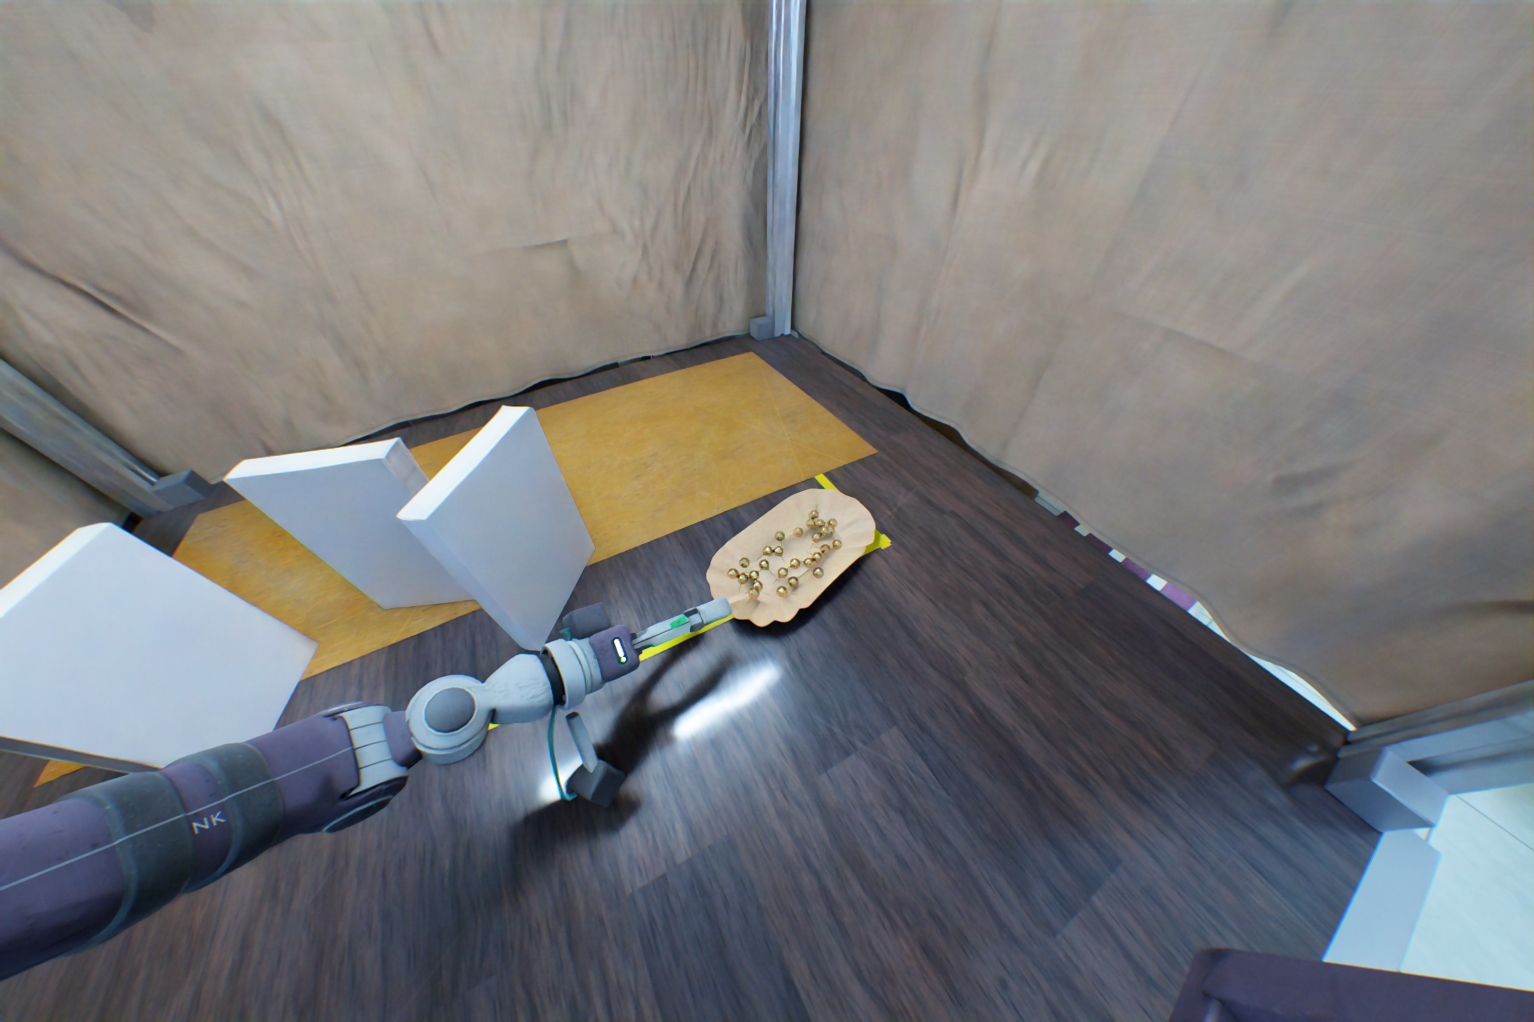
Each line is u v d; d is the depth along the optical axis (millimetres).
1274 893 242
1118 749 308
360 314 548
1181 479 371
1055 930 237
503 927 243
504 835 278
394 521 326
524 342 692
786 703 344
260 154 411
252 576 441
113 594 238
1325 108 230
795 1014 217
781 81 562
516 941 238
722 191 678
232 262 450
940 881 257
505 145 504
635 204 622
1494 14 175
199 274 438
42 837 91
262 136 403
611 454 585
